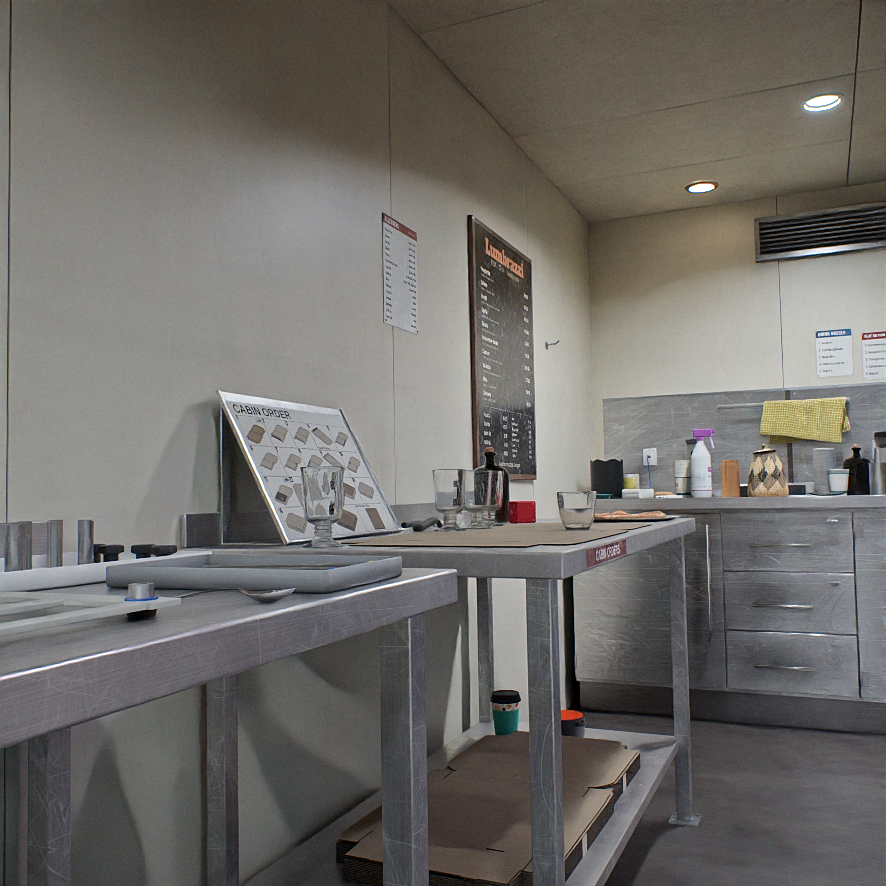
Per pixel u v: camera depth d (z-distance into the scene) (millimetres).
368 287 2219
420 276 2514
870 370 3855
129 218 1453
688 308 4186
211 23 1673
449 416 2671
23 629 543
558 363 3810
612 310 4334
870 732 3290
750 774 2844
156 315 1503
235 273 1712
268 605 715
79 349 1344
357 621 798
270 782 1755
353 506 1818
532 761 1290
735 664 3425
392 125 2382
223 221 1684
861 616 3254
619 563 3624
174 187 1558
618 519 2278
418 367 2478
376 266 2264
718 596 3461
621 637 3608
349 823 1889
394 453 2318
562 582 3738
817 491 3745
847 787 2705
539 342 3562
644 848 2277
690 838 2336
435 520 2078
